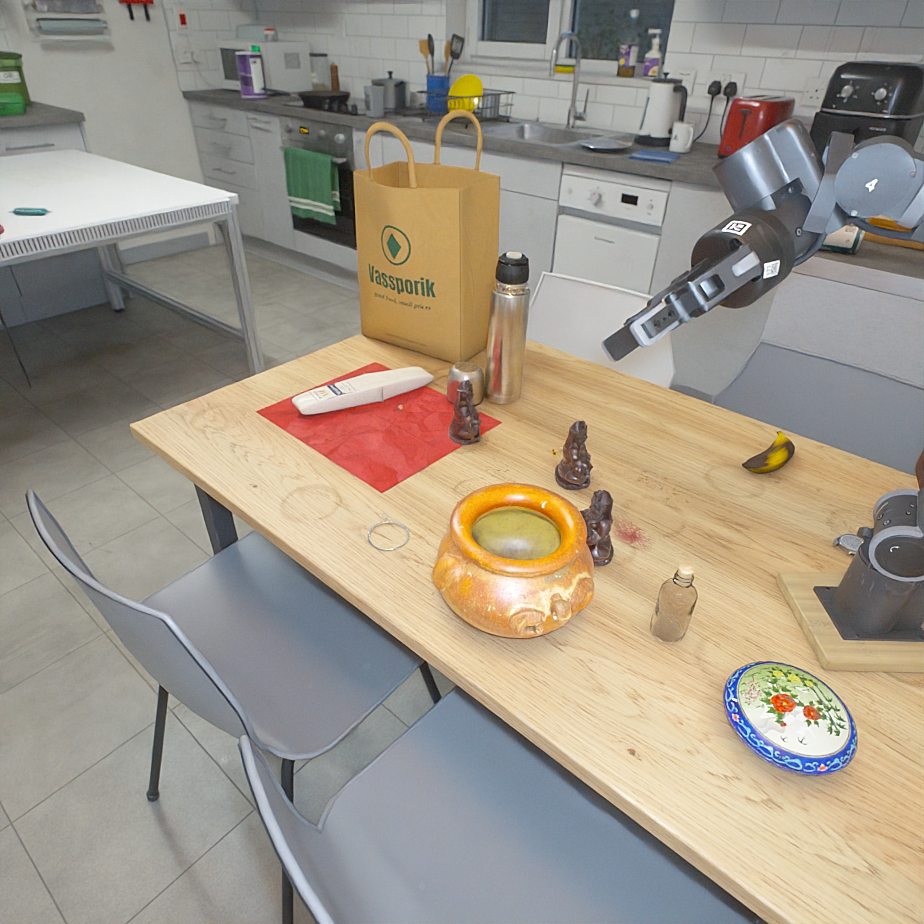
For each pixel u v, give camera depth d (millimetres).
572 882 772
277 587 1153
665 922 728
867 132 1955
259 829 1239
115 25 3427
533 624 640
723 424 1098
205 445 1012
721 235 535
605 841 808
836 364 1189
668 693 656
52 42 3253
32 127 2852
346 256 3477
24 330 3120
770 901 502
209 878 1167
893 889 511
